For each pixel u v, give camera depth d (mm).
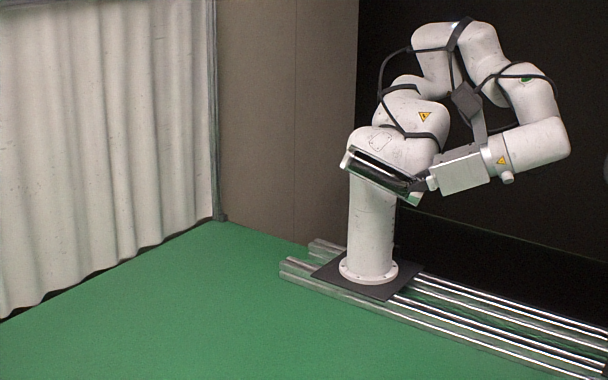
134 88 1447
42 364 1146
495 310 1299
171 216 1649
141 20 1409
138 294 1388
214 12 1547
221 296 1390
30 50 1201
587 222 3074
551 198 3150
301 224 2289
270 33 1905
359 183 1297
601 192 2990
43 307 1325
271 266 1517
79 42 1295
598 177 2978
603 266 3045
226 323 1295
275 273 1487
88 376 1122
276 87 1990
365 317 1323
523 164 1092
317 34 2101
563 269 3020
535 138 1074
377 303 1336
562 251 3193
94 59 1329
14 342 1204
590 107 2904
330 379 1137
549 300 2762
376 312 1336
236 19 1770
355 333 1270
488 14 3056
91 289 1400
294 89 2069
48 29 1217
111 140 1432
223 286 1429
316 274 1391
